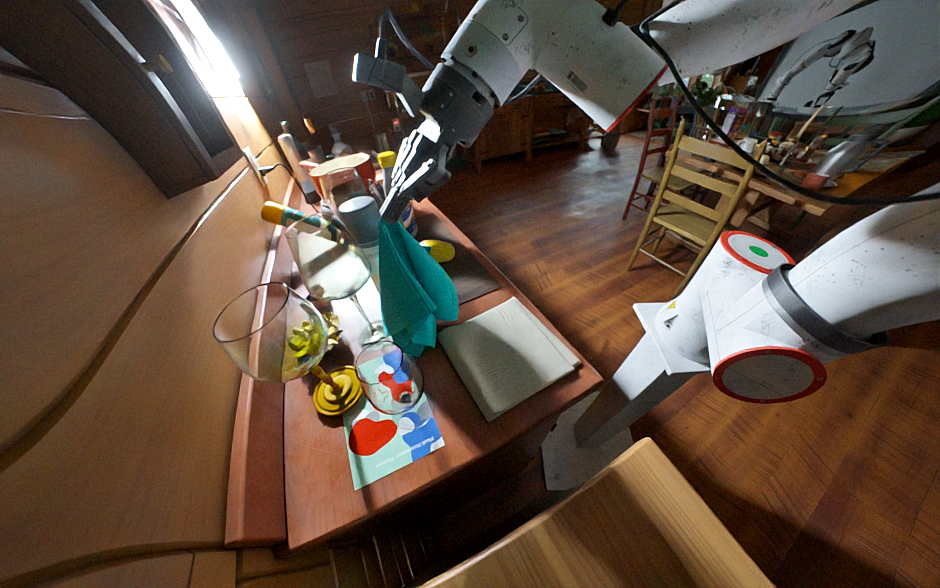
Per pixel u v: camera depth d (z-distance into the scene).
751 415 1.000
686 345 0.416
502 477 0.769
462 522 0.897
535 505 0.653
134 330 0.195
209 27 0.554
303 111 2.527
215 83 0.529
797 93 2.779
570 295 1.658
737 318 0.261
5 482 0.107
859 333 0.169
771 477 0.820
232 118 0.589
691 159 1.350
